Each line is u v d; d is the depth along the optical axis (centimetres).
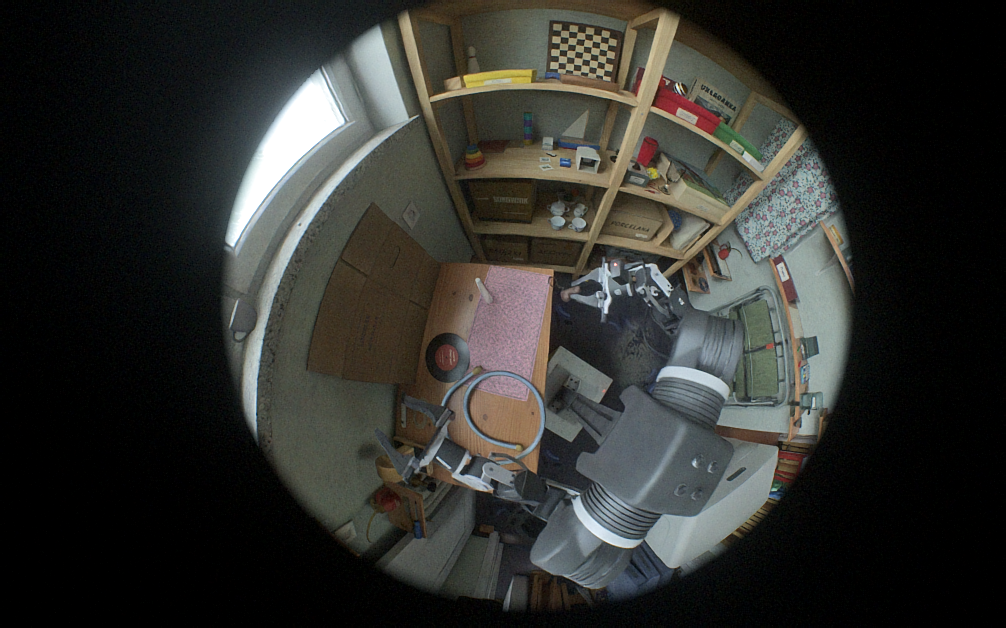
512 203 93.5
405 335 50.9
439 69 32.5
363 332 35.8
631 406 19.5
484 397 53.1
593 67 37.0
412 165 47.7
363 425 32.7
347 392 30.1
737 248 82.7
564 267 143.6
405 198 50.2
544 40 29.9
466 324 61.8
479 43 29.6
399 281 49.1
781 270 39.5
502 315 63.0
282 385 11.4
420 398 51.0
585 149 68.7
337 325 28.2
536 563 6.3
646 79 24.3
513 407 52.3
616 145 80.2
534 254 132.8
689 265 119.1
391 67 16.0
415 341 55.1
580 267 133.8
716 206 61.6
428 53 22.3
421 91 29.7
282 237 16.6
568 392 65.3
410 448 40.2
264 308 10.1
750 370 56.5
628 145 48.6
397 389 53.3
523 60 40.1
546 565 5.8
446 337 59.6
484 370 56.0
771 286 55.0
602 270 45.6
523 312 63.5
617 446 15.7
